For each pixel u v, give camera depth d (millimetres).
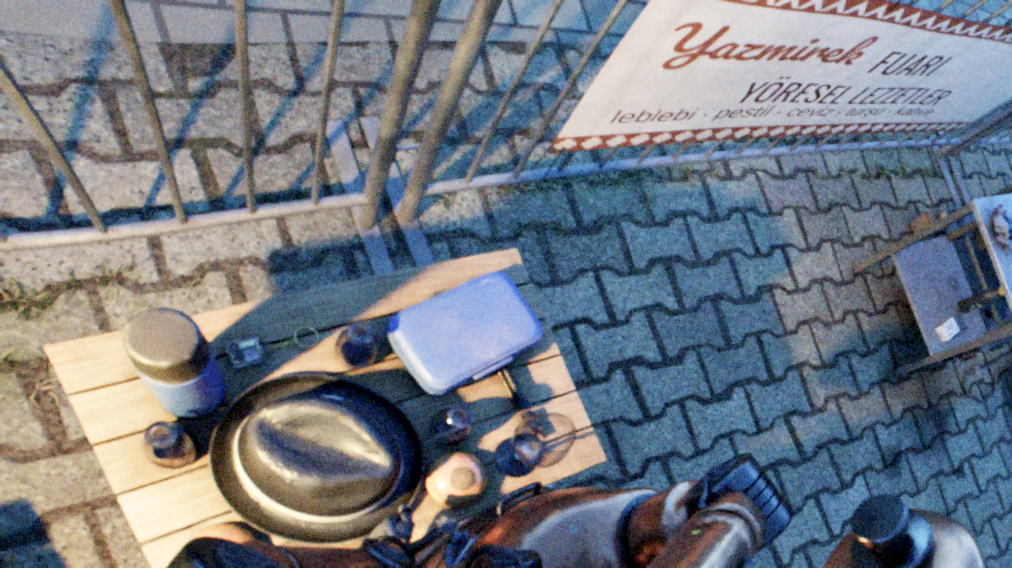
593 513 876
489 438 1033
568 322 1695
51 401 933
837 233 2481
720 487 822
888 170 2774
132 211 1043
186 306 1093
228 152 1171
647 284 1881
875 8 1410
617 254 1825
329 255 1300
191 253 1107
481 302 993
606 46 1892
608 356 1758
